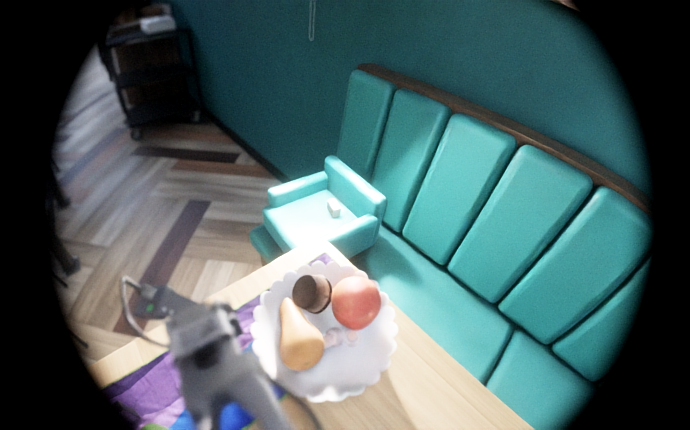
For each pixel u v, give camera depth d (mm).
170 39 2343
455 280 922
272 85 1506
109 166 1853
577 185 552
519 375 693
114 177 1769
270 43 1354
